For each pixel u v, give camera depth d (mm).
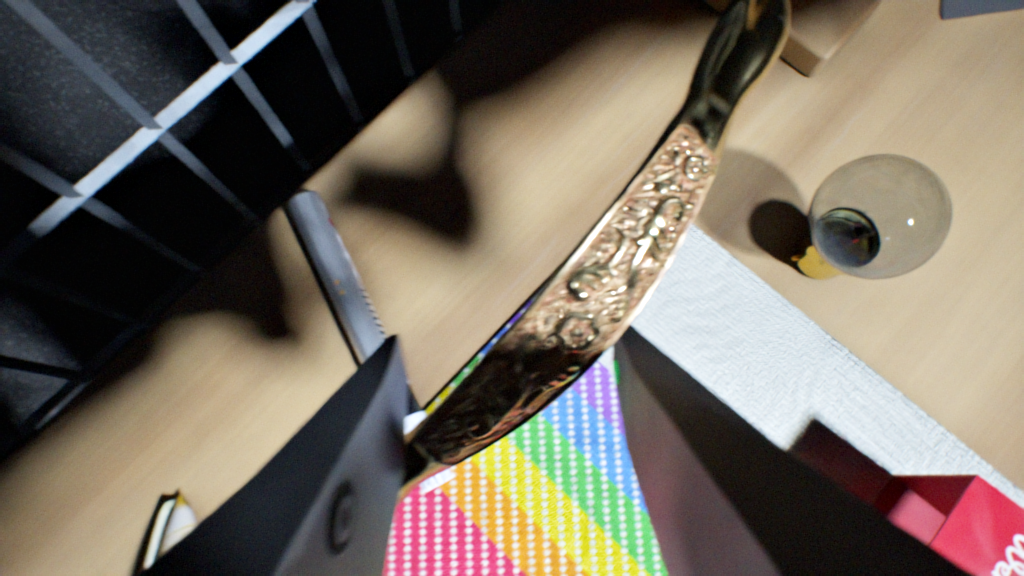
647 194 90
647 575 251
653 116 302
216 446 270
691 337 273
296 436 82
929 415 262
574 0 320
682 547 82
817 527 61
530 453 263
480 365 95
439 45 464
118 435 272
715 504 69
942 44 308
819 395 265
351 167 300
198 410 274
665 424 81
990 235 283
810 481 67
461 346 277
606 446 263
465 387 97
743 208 289
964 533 203
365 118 452
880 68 305
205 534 67
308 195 281
